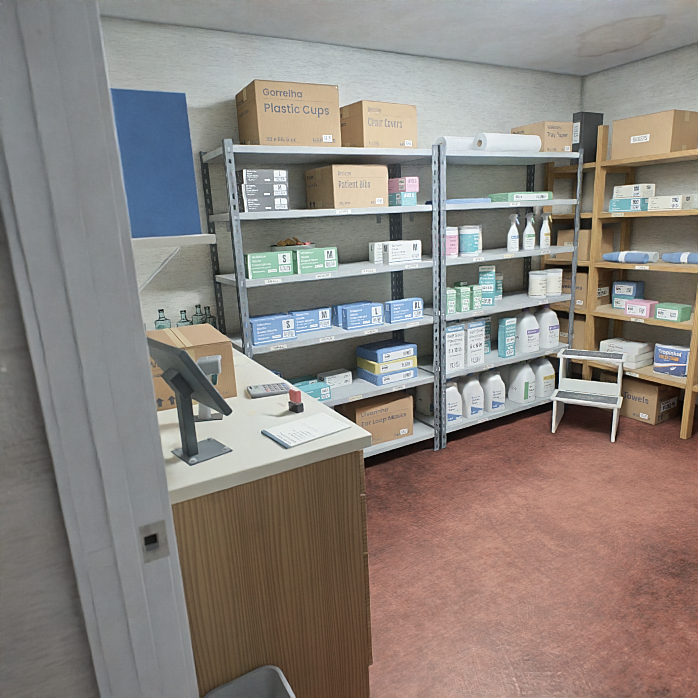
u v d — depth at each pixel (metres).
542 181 3.971
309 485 1.379
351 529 1.478
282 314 2.827
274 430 1.477
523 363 3.730
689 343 3.603
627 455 3.161
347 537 1.476
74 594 0.849
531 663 1.748
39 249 0.700
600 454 3.191
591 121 3.744
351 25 2.678
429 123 3.380
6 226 0.683
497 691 1.653
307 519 1.397
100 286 0.745
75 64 0.681
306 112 2.568
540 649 1.802
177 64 2.596
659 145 3.230
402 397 3.214
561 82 3.874
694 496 2.687
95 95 0.698
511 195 3.390
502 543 2.386
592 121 3.749
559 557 2.271
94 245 0.731
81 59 0.683
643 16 2.759
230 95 2.747
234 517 1.289
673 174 3.517
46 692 0.857
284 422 1.548
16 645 0.820
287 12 2.470
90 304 0.733
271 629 1.408
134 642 0.861
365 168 2.805
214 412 1.660
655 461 3.070
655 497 2.695
